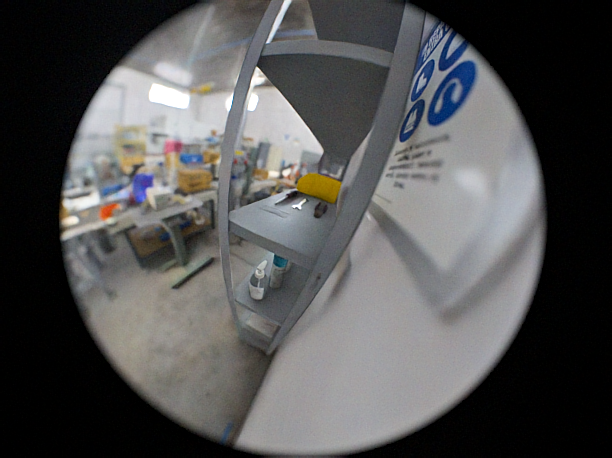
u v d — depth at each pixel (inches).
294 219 14.61
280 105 208.56
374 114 9.43
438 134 3.48
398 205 6.00
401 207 5.64
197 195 52.97
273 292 20.10
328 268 9.10
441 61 2.41
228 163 8.40
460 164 2.38
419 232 3.80
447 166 2.95
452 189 2.65
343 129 16.84
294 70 6.34
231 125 7.26
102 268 20.99
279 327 25.40
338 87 7.33
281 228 12.02
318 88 8.21
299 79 7.42
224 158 8.35
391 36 5.44
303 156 224.62
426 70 3.91
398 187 6.53
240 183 86.45
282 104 206.88
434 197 3.44
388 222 6.18
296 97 10.74
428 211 3.61
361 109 9.50
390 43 6.39
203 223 66.68
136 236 37.06
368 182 6.37
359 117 11.27
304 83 7.88
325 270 9.24
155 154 60.38
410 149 5.89
